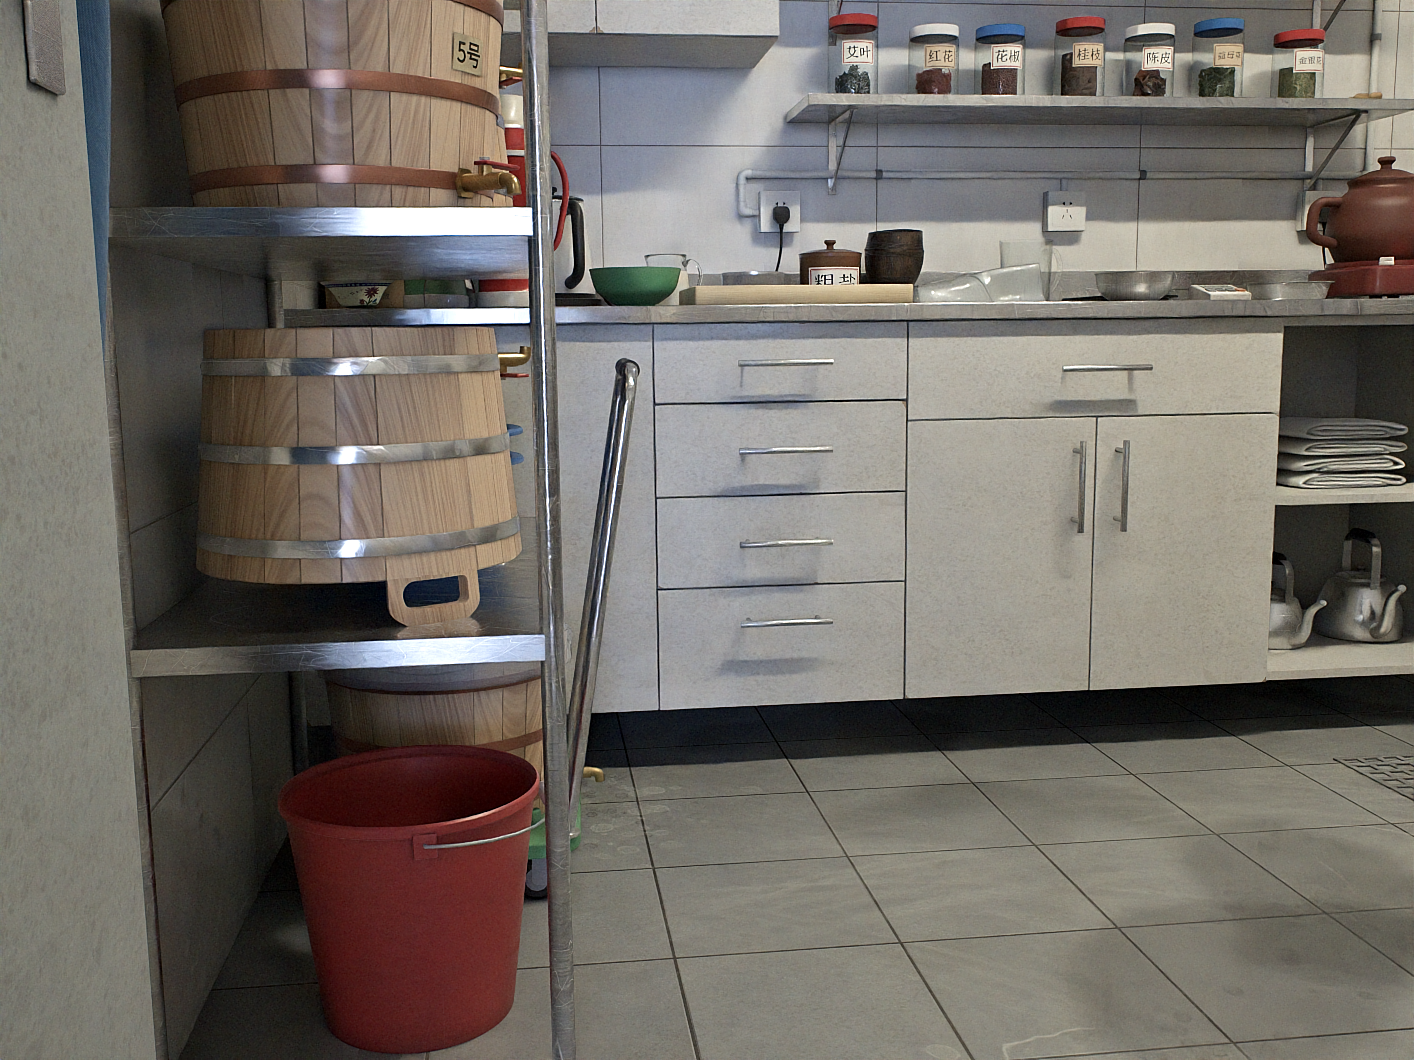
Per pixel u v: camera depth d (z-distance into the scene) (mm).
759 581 2428
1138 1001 1600
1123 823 2181
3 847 649
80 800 749
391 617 1435
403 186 1358
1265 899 1882
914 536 2451
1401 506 2956
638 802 2310
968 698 2944
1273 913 1837
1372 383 3045
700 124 2849
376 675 1839
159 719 1468
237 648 1309
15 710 667
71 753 738
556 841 1374
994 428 2441
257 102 1316
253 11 1296
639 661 2421
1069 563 2496
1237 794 2311
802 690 2467
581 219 2528
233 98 1324
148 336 1470
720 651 2437
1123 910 1852
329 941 1490
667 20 2520
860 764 2499
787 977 1671
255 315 2050
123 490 1279
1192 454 2495
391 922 1456
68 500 743
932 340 2404
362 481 1367
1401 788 2331
